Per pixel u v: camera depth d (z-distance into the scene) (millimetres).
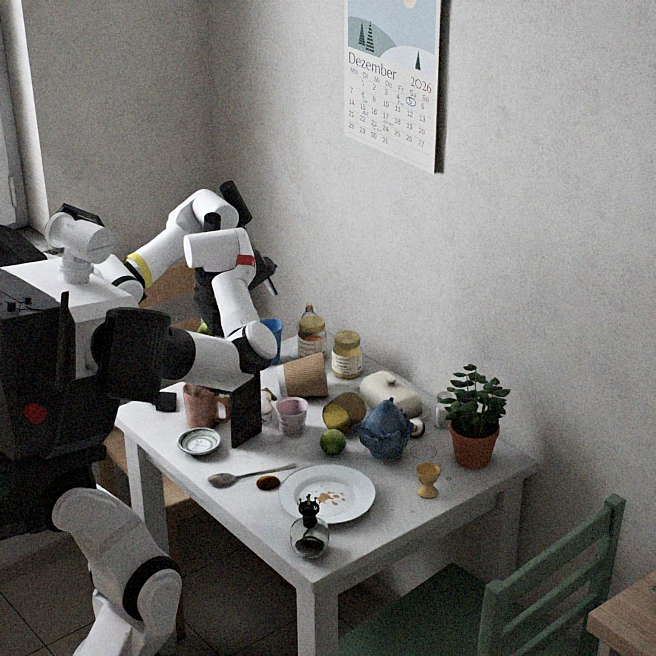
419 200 2758
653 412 2405
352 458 2729
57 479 2334
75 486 2341
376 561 2554
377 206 2886
